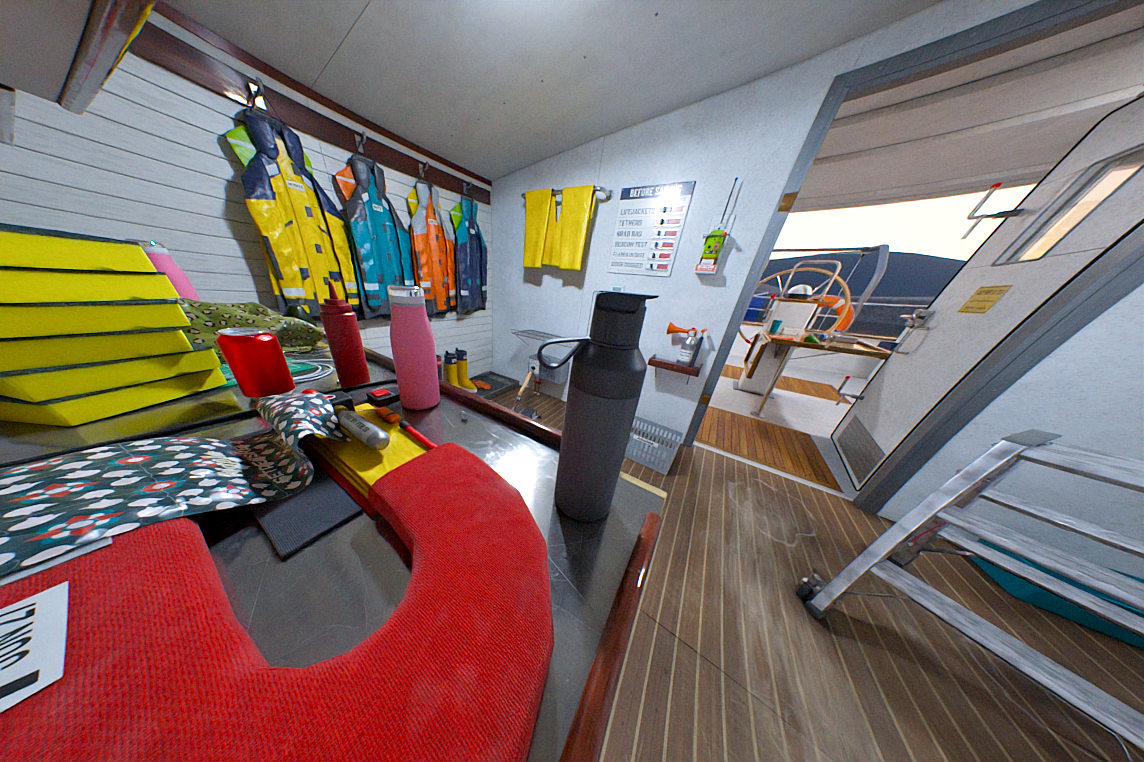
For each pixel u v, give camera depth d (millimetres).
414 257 1825
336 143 1428
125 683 152
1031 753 852
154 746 136
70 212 1022
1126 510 1211
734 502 1521
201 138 1152
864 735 804
